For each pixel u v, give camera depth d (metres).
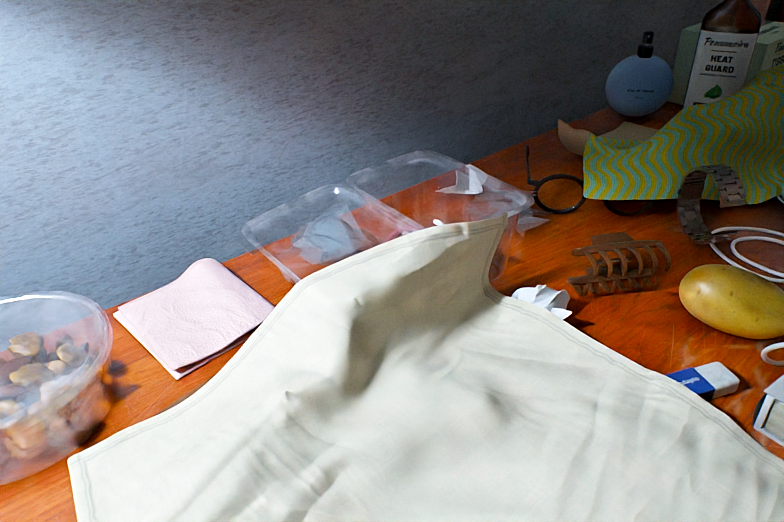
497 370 0.446
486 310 0.499
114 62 0.542
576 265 0.554
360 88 0.716
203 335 0.487
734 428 0.386
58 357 0.460
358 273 0.429
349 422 0.388
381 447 0.370
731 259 0.551
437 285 0.458
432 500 0.355
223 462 0.340
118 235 0.611
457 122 0.839
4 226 0.543
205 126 0.619
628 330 0.478
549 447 0.380
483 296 0.508
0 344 0.585
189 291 0.534
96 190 0.579
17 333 0.590
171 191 0.626
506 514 0.343
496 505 0.349
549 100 0.942
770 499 0.344
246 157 0.662
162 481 0.347
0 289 0.564
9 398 0.410
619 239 0.524
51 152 0.542
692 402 0.399
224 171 0.653
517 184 0.691
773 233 0.581
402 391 0.408
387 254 0.439
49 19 0.499
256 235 0.713
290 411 0.371
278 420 0.364
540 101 0.929
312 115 0.691
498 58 0.835
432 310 0.463
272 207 0.710
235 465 0.340
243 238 0.704
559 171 0.713
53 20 0.501
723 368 0.424
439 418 0.388
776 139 0.623
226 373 0.432
